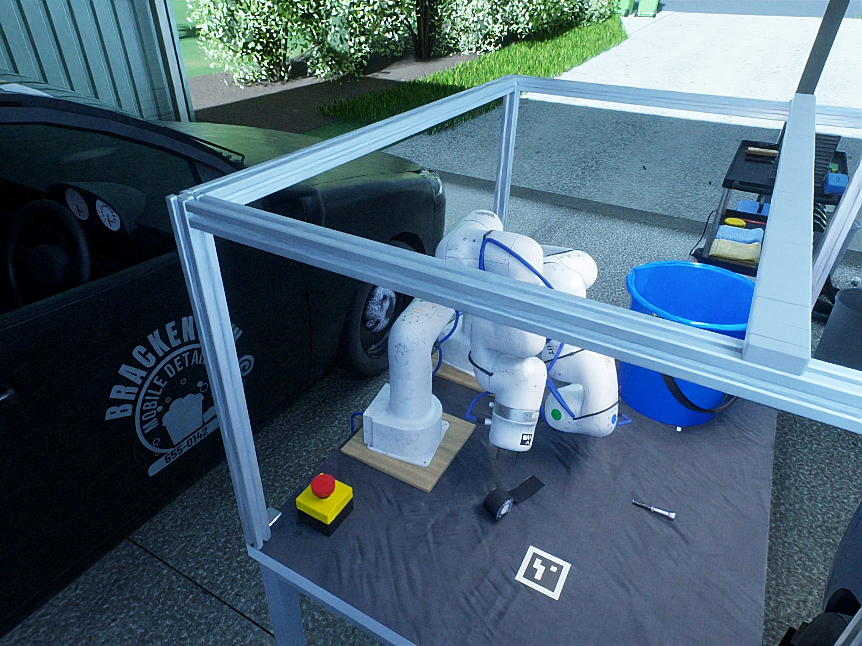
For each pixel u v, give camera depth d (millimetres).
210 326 701
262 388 1950
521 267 826
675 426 1204
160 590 1788
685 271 1264
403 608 856
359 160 2656
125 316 1440
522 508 1014
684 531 984
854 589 1183
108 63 5420
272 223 574
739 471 1104
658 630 840
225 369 744
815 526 2051
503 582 895
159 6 5519
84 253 1654
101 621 1708
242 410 796
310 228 567
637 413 1235
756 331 395
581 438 1166
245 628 1693
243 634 1678
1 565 1341
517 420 940
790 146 790
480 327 920
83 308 1351
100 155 2145
